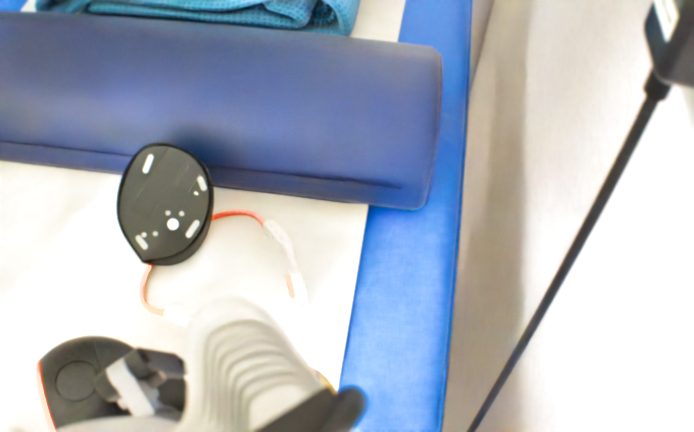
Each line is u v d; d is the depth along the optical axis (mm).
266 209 668
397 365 580
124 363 276
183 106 640
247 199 674
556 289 360
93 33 675
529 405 620
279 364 197
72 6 812
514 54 1051
